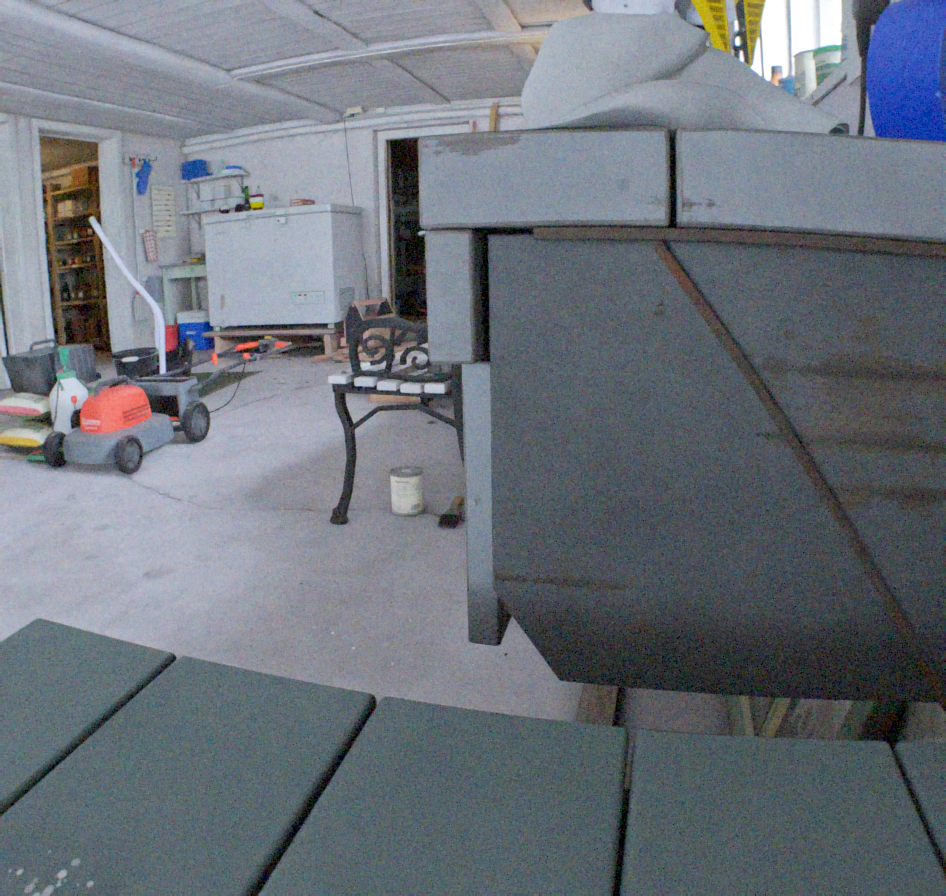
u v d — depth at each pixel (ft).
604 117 0.973
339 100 16.641
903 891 0.525
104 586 5.135
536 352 1.149
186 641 4.393
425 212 1.093
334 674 4.074
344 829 0.656
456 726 0.823
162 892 0.559
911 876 0.539
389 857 0.621
